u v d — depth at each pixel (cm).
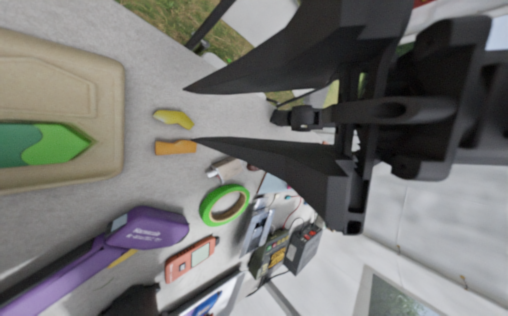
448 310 57.8
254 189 35.9
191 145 21.3
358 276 64.9
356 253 82.9
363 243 96.8
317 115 28.6
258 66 5.1
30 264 13.6
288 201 50.4
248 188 34.2
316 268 63.7
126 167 17.6
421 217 96.5
